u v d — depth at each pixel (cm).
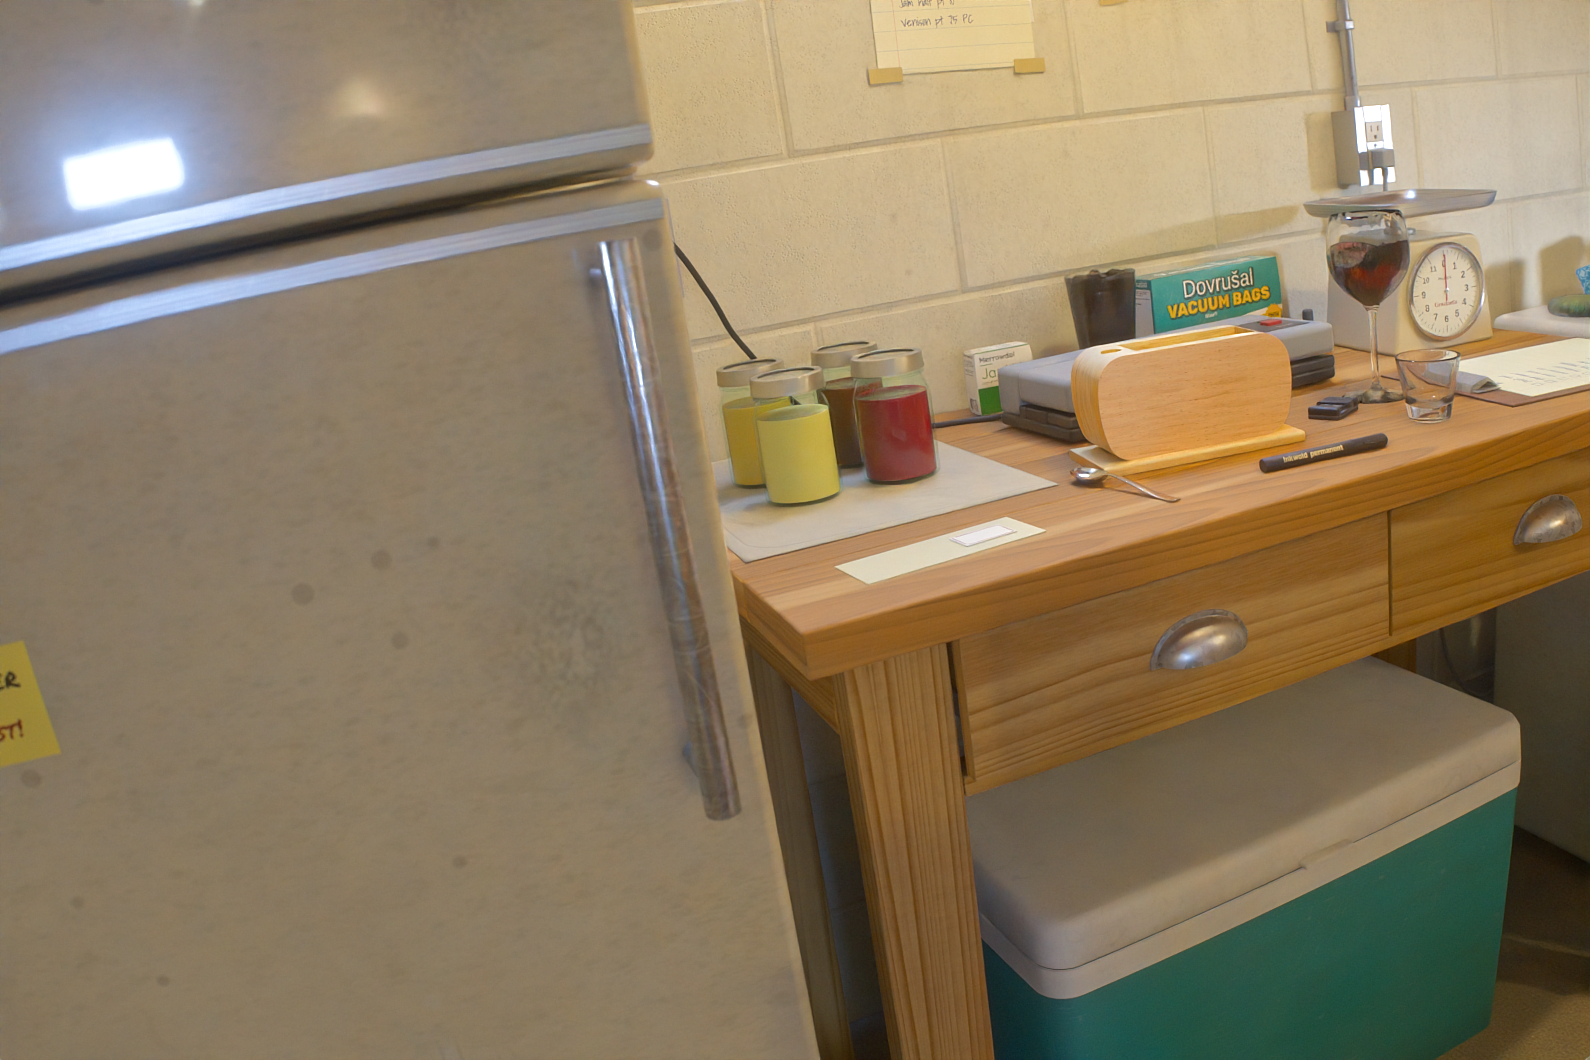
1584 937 161.3
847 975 174.4
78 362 62.7
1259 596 108.4
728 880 81.6
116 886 68.6
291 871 72.0
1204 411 120.0
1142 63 160.6
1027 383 138.0
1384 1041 140.6
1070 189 160.8
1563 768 173.7
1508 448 113.0
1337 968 133.5
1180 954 123.3
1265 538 104.8
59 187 60.6
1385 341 153.1
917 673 100.8
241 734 69.5
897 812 102.9
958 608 96.3
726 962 82.9
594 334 71.7
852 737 100.5
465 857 75.4
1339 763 136.8
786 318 152.1
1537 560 120.3
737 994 83.7
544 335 70.8
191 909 70.4
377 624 70.9
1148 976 122.3
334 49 63.8
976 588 96.4
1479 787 136.0
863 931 173.7
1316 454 113.1
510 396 70.8
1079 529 105.6
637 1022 81.6
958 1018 109.8
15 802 65.8
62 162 60.4
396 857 74.0
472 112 66.9
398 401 68.8
